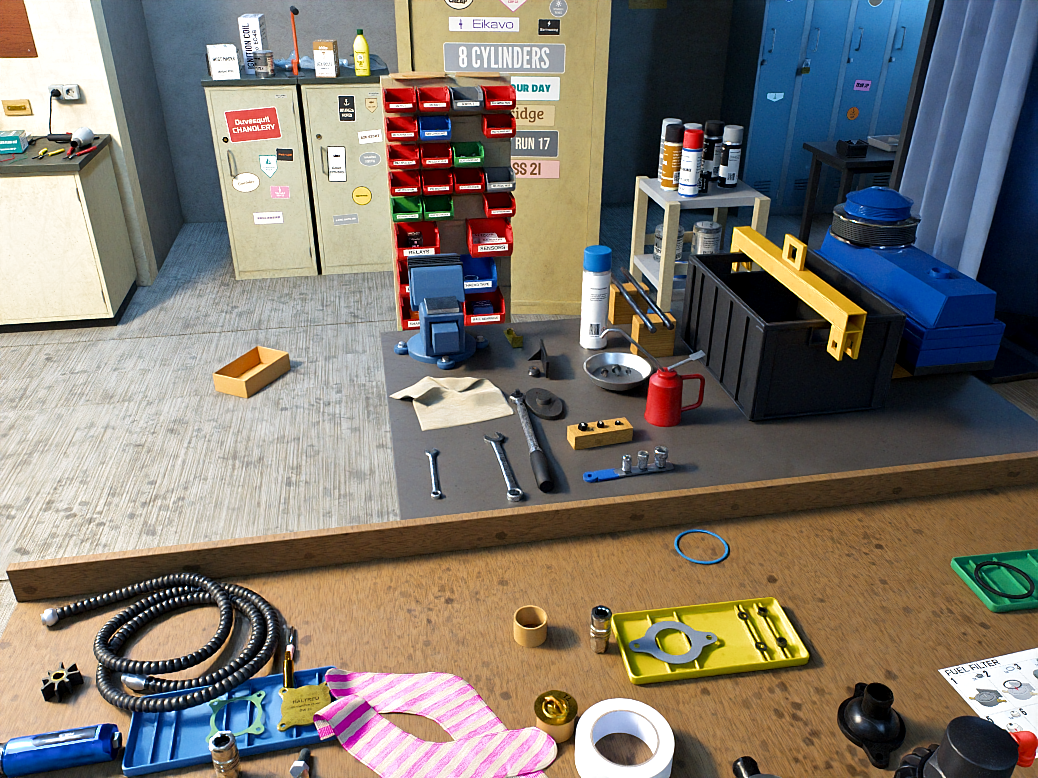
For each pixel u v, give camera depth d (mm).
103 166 4234
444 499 1484
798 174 5860
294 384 3738
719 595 1277
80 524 2860
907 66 5642
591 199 4134
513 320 4362
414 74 2853
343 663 1154
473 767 1009
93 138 4131
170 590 1252
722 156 2848
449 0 3741
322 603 1255
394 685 1118
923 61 3665
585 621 1227
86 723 1065
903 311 1842
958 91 3423
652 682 1125
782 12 5320
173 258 5124
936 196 3626
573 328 2119
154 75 5243
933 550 1373
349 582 1296
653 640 1178
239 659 1136
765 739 1052
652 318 1954
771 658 1163
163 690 1094
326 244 4821
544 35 3803
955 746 791
